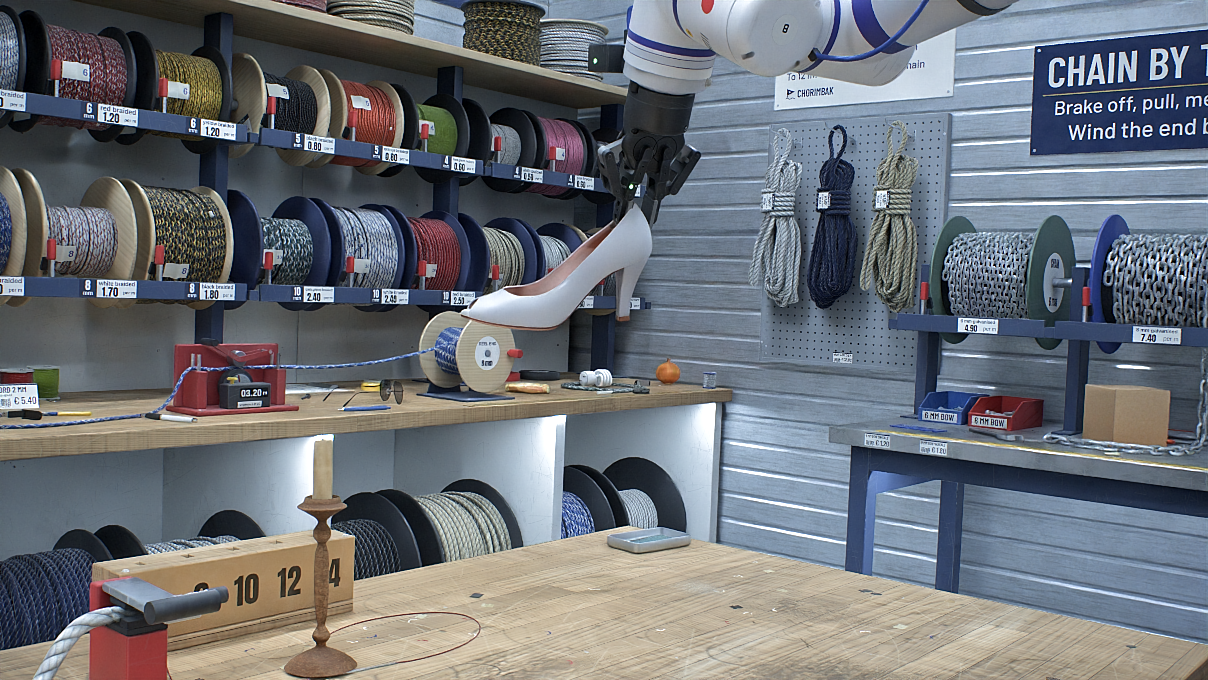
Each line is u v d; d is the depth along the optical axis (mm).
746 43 1079
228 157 2938
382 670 951
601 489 3637
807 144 3542
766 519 3678
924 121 3290
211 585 998
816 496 3559
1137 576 2940
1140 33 2935
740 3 1072
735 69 3751
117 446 2164
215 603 800
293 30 3021
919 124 3300
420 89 3609
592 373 3557
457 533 3095
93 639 844
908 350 3325
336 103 3048
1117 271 2652
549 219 4090
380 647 1011
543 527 3188
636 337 4025
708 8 1110
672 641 1064
